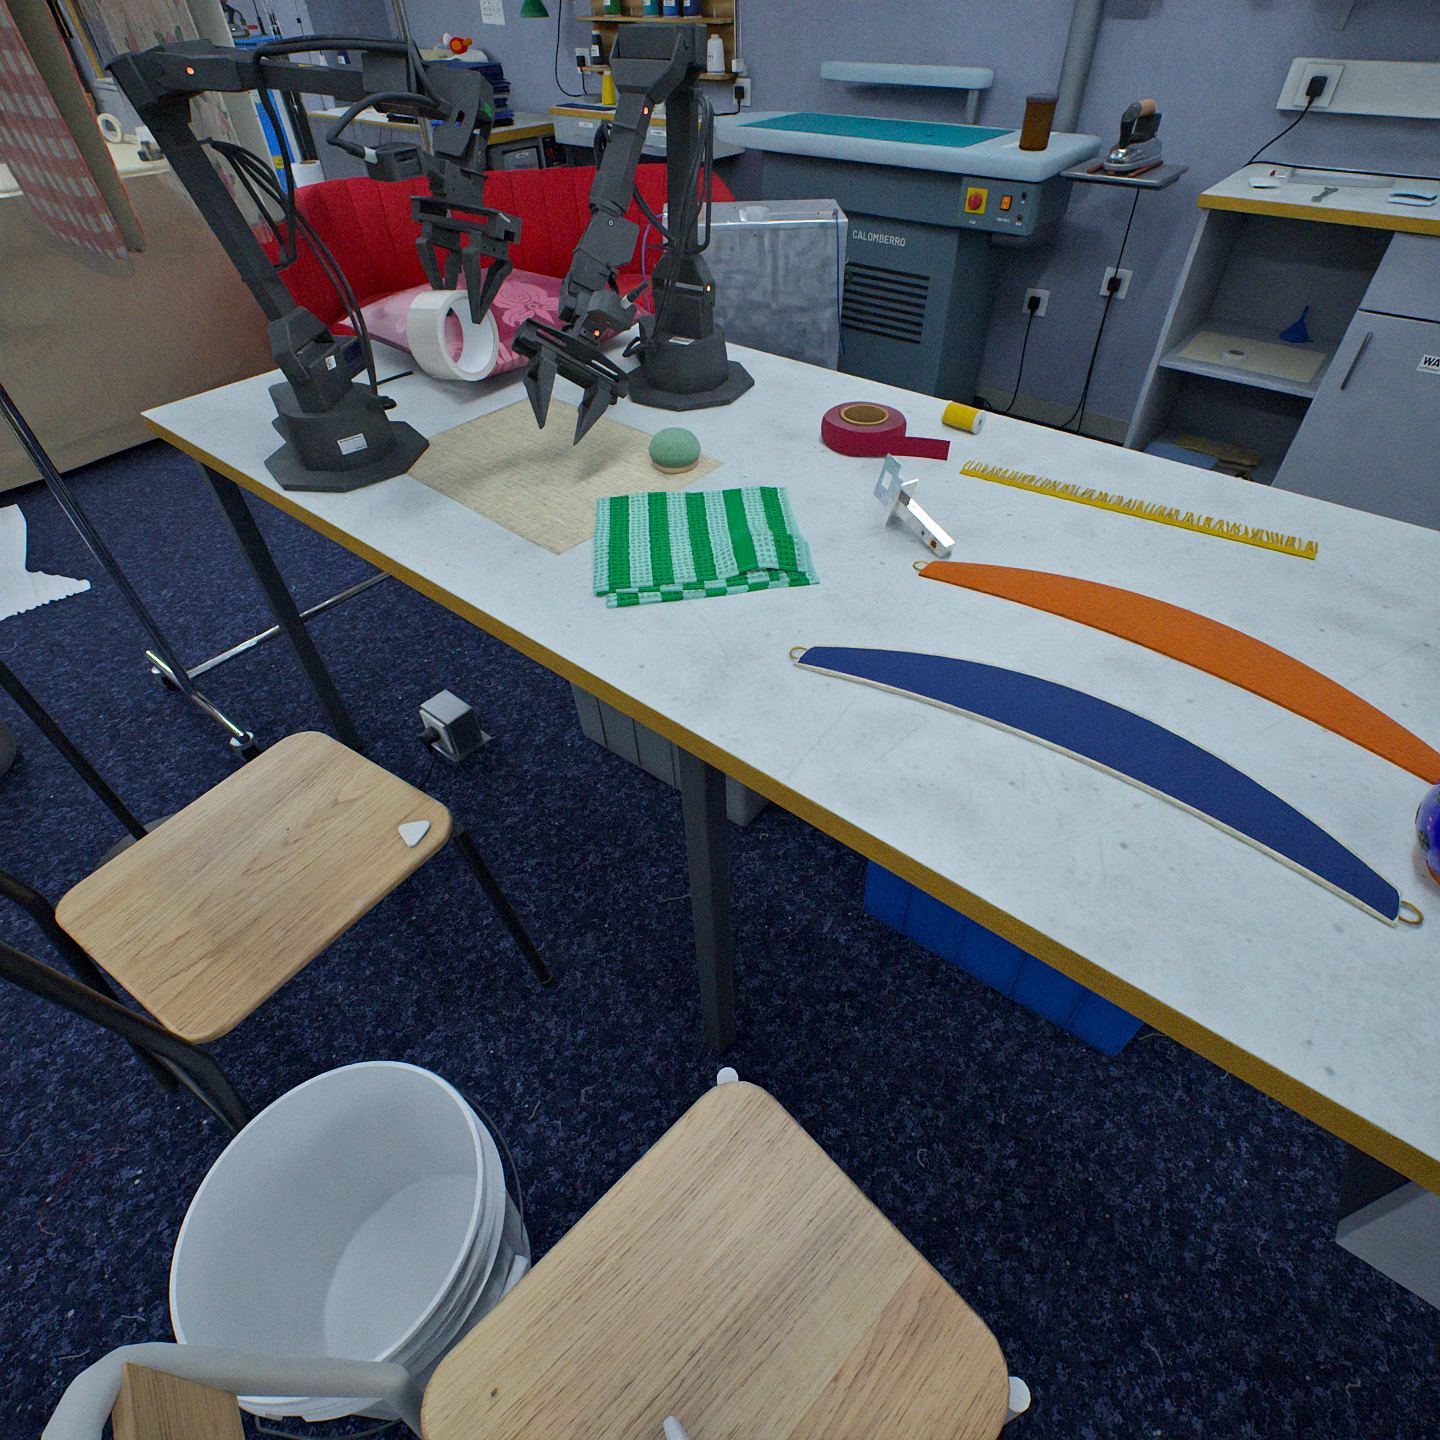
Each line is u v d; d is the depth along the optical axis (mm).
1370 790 649
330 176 3991
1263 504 989
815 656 776
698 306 1181
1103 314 2682
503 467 1090
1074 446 1115
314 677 1612
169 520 2552
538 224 2943
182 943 926
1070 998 1231
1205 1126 1186
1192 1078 1237
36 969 642
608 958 1401
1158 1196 1119
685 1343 650
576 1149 1175
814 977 1369
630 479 1059
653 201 2931
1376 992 523
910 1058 1266
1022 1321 1019
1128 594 846
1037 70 2434
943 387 2767
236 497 1351
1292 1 2026
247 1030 1315
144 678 1979
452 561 921
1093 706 719
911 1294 672
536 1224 1105
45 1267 1076
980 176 2215
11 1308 1044
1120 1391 968
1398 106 1973
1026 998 1303
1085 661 773
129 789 1709
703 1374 635
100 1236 1102
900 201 2417
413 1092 961
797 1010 1326
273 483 1068
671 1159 750
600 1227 711
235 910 957
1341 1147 1162
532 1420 617
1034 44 2404
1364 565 887
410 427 1168
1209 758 671
